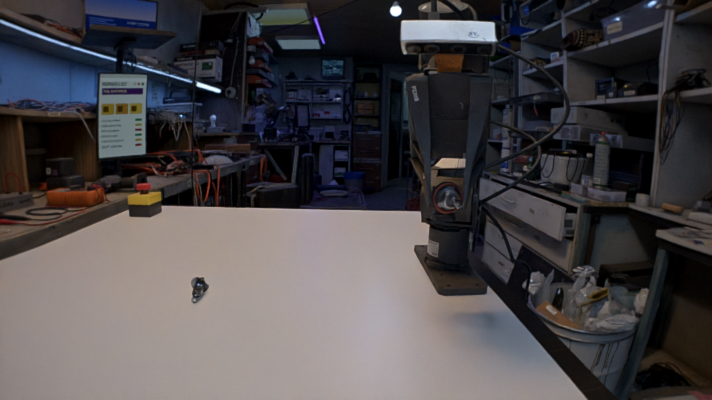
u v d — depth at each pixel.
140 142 1.419
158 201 0.887
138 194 0.853
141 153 1.431
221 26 3.233
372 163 6.504
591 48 1.620
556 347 0.338
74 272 0.462
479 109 0.337
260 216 0.902
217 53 2.799
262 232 0.758
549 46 2.470
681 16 1.066
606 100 1.549
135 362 0.283
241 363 0.310
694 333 1.321
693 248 0.729
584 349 0.924
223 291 0.463
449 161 0.562
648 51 1.445
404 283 0.516
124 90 1.316
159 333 0.341
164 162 1.767
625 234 1.413
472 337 0.367
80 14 1.499
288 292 0.474
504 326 0.387
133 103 1.361
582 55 1.777
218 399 0.256
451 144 0.395
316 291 0.481
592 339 0.911
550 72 2.255
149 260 0.551
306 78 6.025
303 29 4.406
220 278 0.505
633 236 1.418
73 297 0.384
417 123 0.355
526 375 0.292
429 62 0.451
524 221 1.756
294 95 6.025
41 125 1.335
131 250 0.591
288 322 0.395
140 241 0.648
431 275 0.521
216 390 0.267
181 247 0.631
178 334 0.345
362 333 0.378
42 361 0.257
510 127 0.606
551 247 1.610
